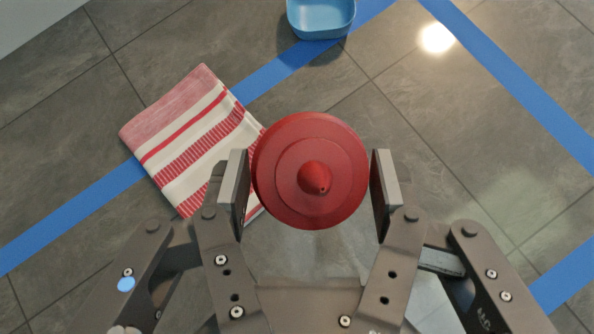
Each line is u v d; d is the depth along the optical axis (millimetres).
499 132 535
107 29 656
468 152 532
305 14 613
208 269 115
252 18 629
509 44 568
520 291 113
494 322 111
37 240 568
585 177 506
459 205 515
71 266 552
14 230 577
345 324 107
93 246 556
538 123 532
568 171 511
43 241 567
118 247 552
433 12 595
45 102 631
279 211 168
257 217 541
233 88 599
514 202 508
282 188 158
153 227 134
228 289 110
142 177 576
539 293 476
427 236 136
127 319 115
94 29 659
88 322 108
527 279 482
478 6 590
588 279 474
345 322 107
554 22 569
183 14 646
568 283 475
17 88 645
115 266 123
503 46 568
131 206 566
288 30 615
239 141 563
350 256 513
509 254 492
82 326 107
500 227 502
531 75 551
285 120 180
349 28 575
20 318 540
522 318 106
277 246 527
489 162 526
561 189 506
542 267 483
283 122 180
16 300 548
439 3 598
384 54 586
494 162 525
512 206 507
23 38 659
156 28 645
